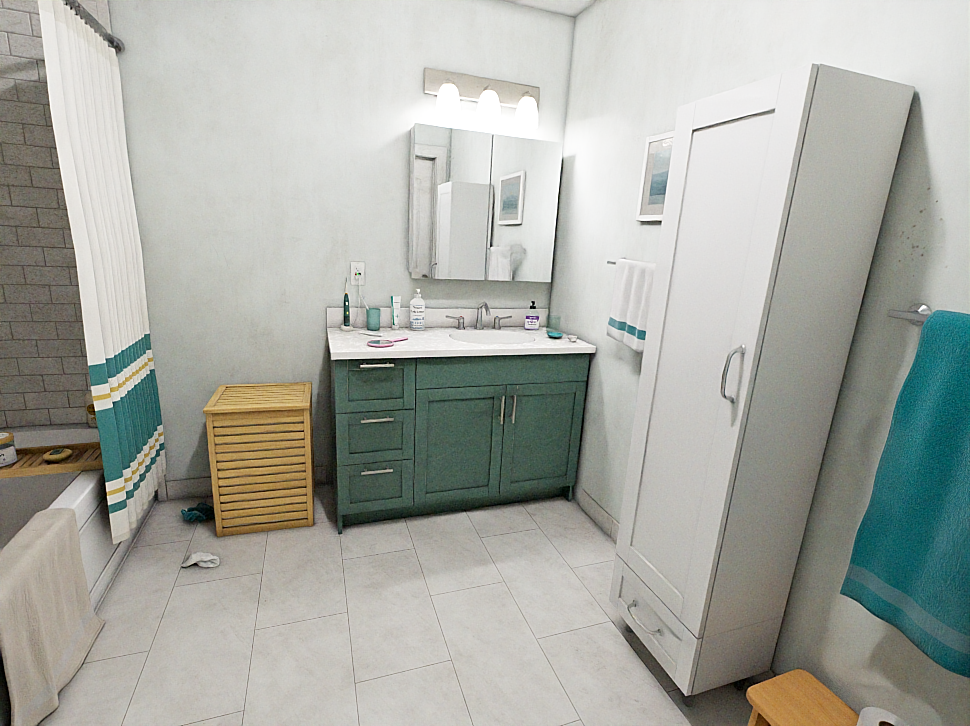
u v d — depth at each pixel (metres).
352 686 1.479
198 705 1.393
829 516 1.323
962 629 0.966
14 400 2.090
